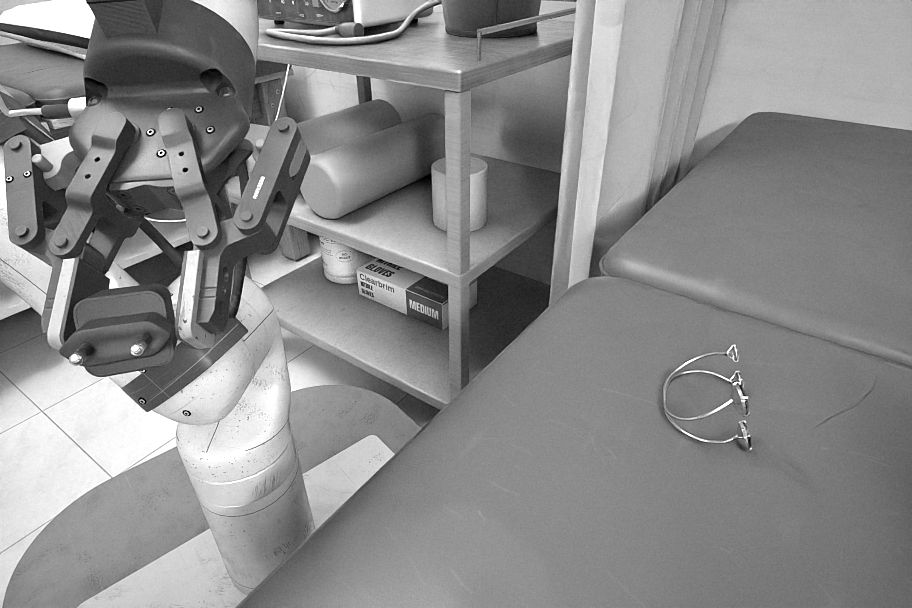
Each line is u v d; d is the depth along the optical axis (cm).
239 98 26.8
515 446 31.0
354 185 93.2
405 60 71.0
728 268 47.2
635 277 48.6
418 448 31.4
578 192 73.9
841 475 28.8
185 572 57.4
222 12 27.0
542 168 126.6
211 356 37.7
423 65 68.3
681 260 48.5
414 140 104.2
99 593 55.7
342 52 76.3
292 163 25.8
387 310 121.5
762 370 35.9
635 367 36.2
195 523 63.3
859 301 42.7
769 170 65.2
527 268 142.3
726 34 94.0
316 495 65.1
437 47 78.7
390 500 28.4
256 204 24.0
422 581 24.5
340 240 94.1
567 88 114.6
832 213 55.4
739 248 49.5
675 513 27.1
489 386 35.4
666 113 78.6
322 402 79.4
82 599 56.2
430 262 84.2
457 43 81.4
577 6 67.7
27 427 116.9
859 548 25.5
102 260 25.2
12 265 34.2
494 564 25.0
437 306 112.6
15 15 137.8
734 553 25.3
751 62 93.6
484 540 26.1
